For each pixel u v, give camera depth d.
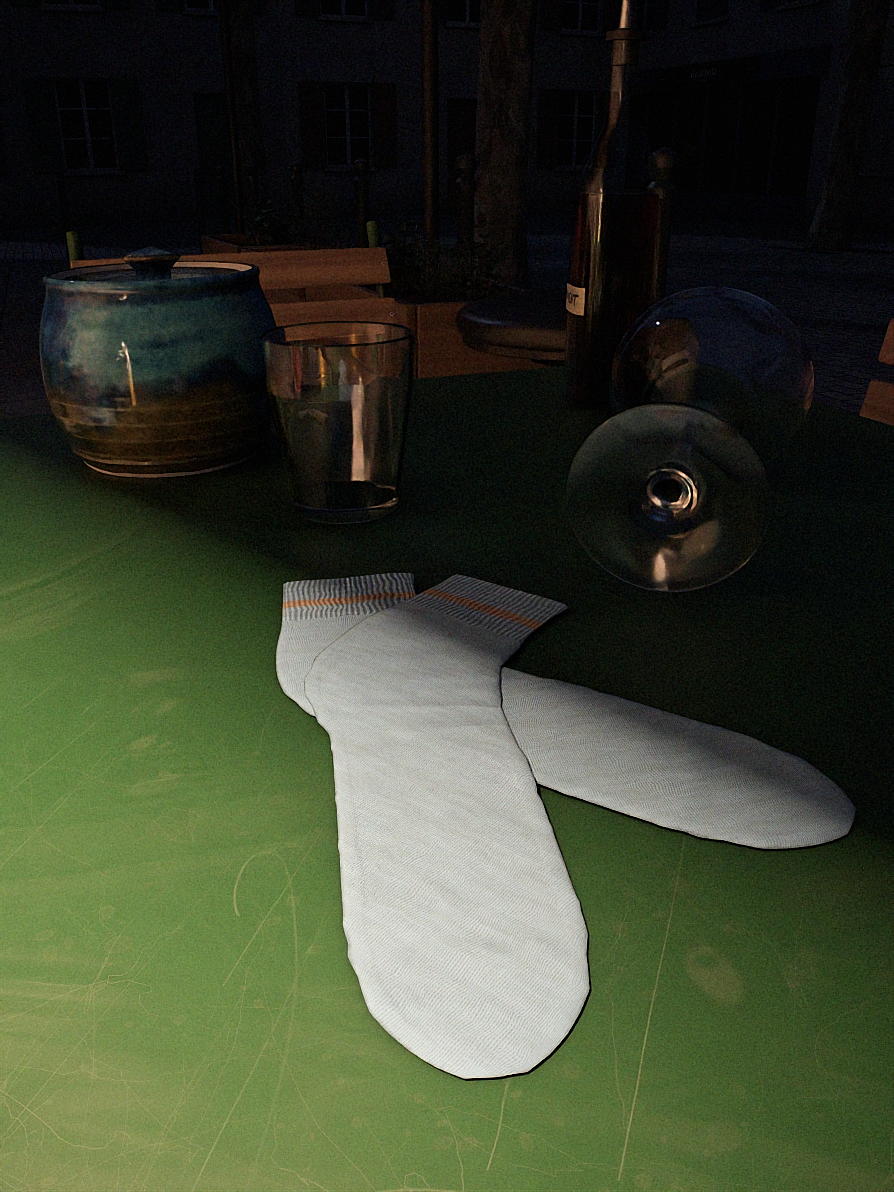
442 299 2.332
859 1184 0.163
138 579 0.412
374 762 0.281
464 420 0.669
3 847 0.248
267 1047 0.192
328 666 0.331
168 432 0.523
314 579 0.412
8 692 0.323
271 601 0.391
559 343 1.319
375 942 0.215
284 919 0.225
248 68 11.452
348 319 1.220
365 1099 0.181
